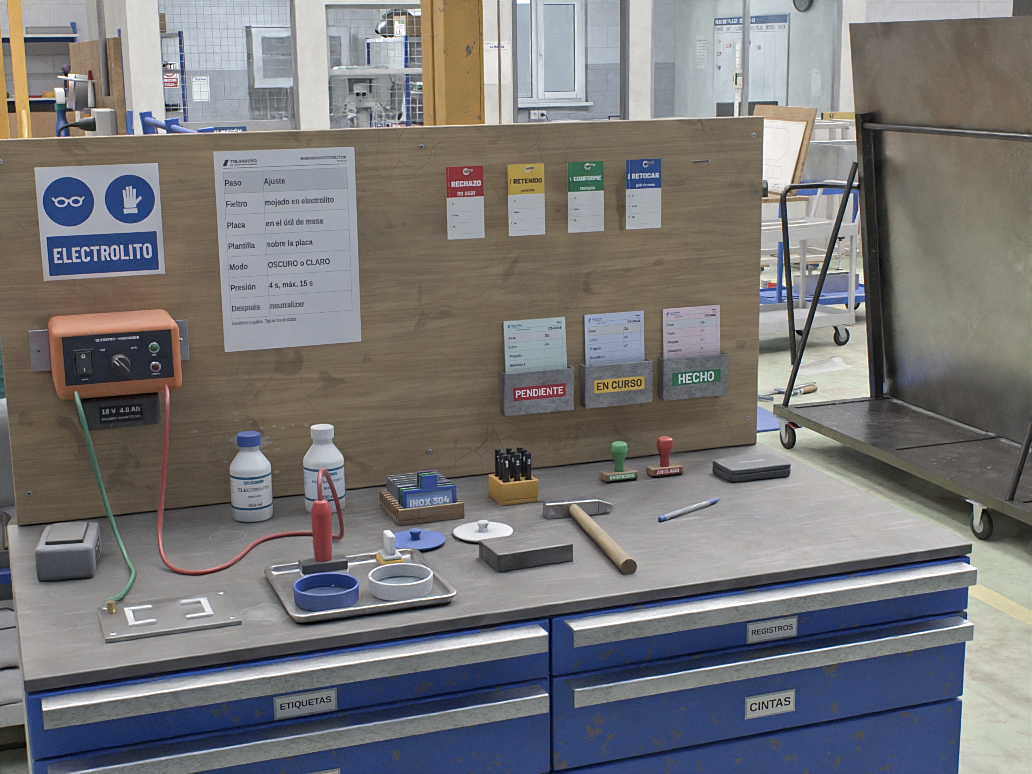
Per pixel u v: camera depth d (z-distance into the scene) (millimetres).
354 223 2277
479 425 2415
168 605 1860
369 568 1990
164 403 2234
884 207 5919
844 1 11383
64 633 1790
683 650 1945
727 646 1967
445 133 2297
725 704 1984
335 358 2310
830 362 7563
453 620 1823
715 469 2415
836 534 2115
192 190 2185
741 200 2494
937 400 5846
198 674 1726
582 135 2374
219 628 1799
